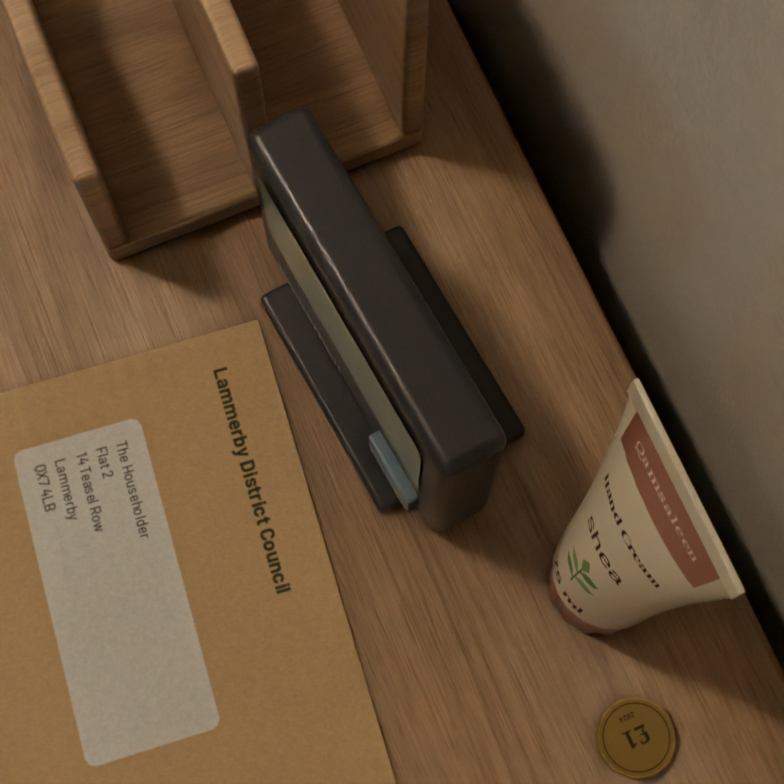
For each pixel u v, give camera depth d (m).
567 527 0.386
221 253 0.454
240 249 0.455
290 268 0.415
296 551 0.424
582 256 0.521
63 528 0.426
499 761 0.408
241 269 0.453
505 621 0.420
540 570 0.425
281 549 0.425
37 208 0.458
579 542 0.365
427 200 0.460
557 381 0.442
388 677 0.415
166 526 0.426
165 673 0.414
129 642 0.416
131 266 0.453
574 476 0.433
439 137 0.467
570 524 0.380
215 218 0.453
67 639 0.416
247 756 0.407
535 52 0.481
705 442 0.470
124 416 0.436
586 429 0.438
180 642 0.416
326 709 0.411
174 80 0.461
